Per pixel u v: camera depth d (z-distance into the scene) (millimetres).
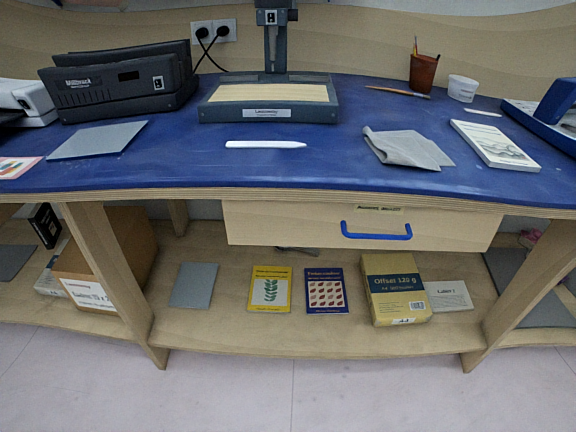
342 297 1162
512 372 1110
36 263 1263
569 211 491
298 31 893
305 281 1215
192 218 1511
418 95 846
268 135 613
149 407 1043
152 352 1055
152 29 878
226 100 647
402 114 727
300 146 573
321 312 1116
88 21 859
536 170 561
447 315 1098
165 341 1027
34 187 512
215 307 1136
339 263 1291
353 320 1099
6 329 1239
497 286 1165
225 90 703
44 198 526
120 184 504
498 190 501
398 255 1250
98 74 646
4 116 695
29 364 1121
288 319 1105
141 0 833
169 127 661
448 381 1115
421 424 997
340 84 888
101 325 1052
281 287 1195
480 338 1013
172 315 1105
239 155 556
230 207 560
